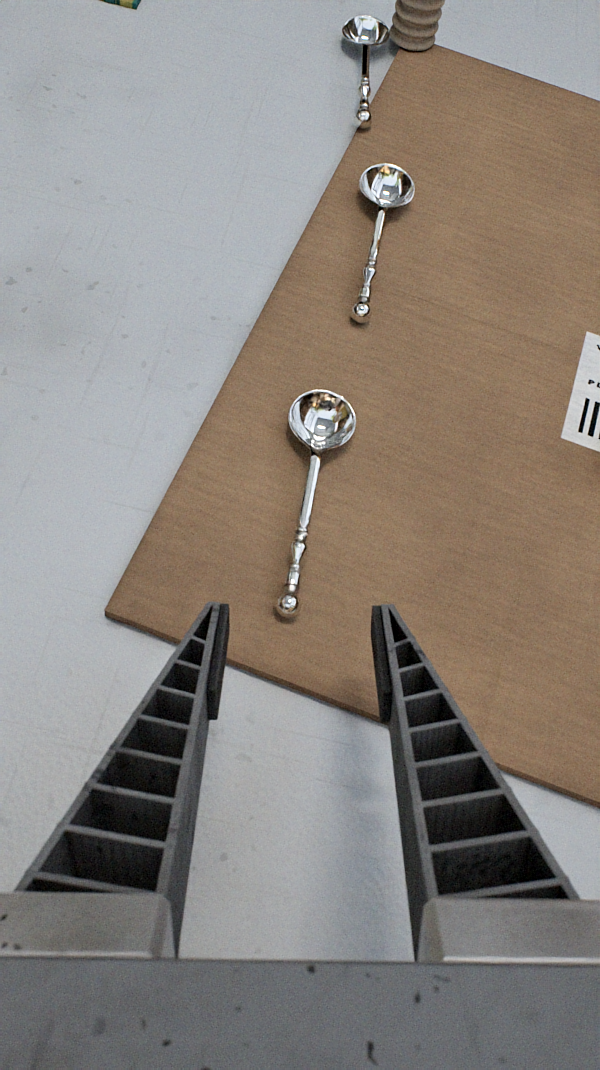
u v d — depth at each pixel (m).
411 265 0.307
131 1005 0.096
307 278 0.297
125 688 0.224
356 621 0.237
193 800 0.155
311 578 0.241
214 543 0.242
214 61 0.355
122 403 0.267
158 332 0.282
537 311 0.304
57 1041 0.092
